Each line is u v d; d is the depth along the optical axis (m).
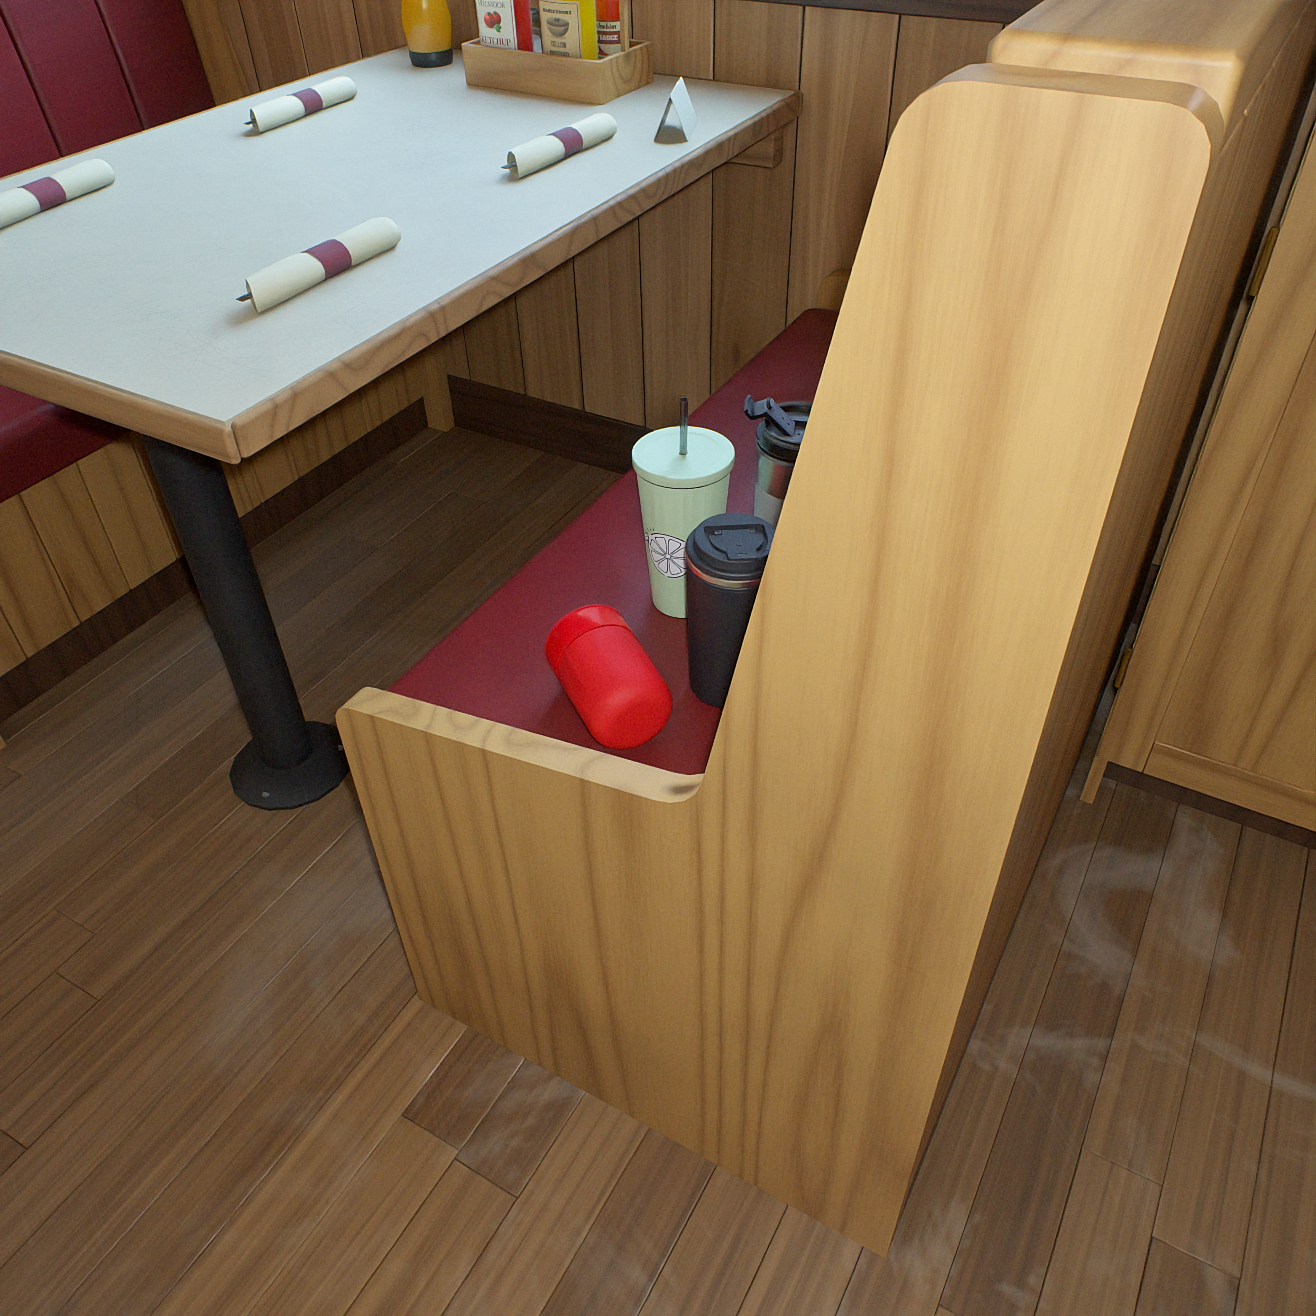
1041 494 0.521
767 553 0.925
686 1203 1.141
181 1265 1.106
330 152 1.407
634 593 1.178
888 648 0.625
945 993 0.789
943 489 0.546
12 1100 1.243
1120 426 0.482
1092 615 0.688
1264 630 1.245
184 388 0.918
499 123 1.490
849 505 0.581
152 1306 1.078
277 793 1.568
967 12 1.427
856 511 0.581
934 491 0.549
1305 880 1.434
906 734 0.658
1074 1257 1.094
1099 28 0.443
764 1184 1.139
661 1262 1.099
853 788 0.710
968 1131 1.192
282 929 1.410
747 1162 1.128
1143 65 0.427
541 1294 1.079
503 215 1.217
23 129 1.851
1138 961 1.348
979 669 0.601
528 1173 1.169
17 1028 1.311
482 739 0.923
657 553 1.090
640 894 0.923
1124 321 0.456
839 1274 1.087
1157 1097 1.217
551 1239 1.117
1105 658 1.204
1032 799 0.759
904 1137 0.938
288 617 1.901
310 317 1.021
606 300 2.006
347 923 1.415
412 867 1.120
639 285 1.953
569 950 1.050
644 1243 1.113
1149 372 0.471
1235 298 1.215
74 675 1.797
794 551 0.618
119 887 1.467
